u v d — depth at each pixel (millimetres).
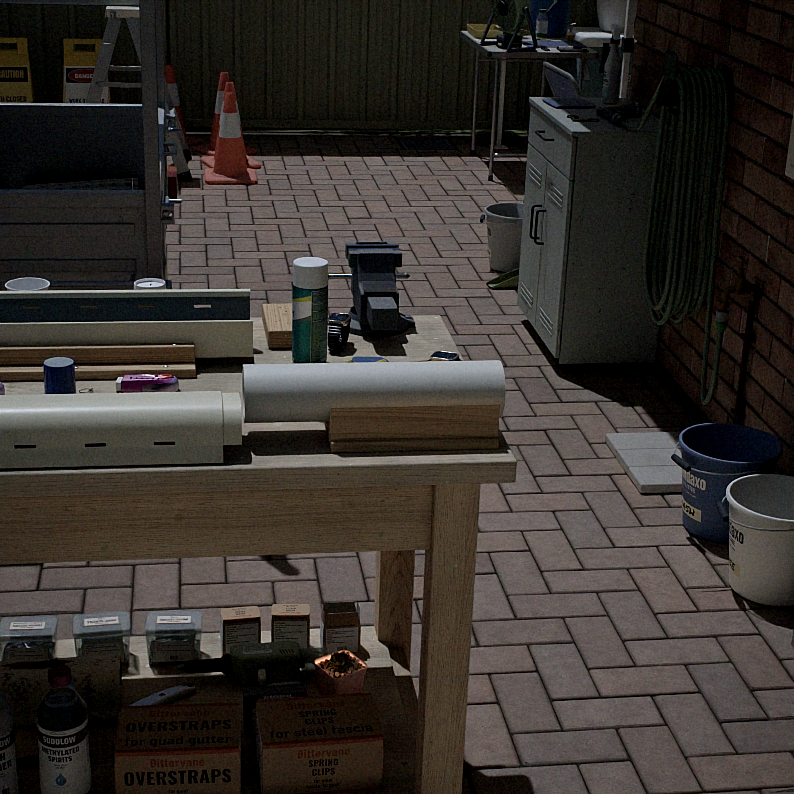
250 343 2495
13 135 4945
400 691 2798
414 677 3216
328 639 2864
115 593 3512
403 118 8875
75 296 2524
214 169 7593
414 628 3406
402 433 2190
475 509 2218
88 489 2094
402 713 2697
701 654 3344
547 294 5099
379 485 2158
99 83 7314
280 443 2205
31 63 8450
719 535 3863
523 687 3189
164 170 5002
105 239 3874
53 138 4967
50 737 2346
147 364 2456
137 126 4992
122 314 2559
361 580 3615
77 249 3874
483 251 6482
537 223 5106
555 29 8024
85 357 2442
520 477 4225
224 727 2449
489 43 7679
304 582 3596
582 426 4606
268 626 3395
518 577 3659
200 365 2509
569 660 3300
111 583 3558
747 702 3163
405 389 2186
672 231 4410
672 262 4442
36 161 4988
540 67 8843
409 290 5899
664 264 4939
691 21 4678
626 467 4269
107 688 2629
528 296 5386
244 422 2186
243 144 7895
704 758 2965
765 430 4138
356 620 2862
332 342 2577
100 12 8394
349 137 8755
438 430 2196
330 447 2181
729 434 3996
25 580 3556
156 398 2146
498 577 3665
